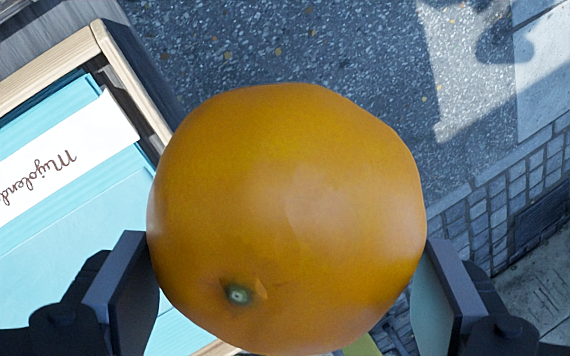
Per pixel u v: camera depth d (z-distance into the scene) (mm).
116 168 448
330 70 1602
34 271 474
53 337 96
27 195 426
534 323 2664
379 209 115
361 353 2461
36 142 402
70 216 456
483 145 2124
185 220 115
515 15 1770
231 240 112
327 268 112
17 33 365
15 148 398
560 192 2655
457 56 1774
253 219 110
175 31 1335
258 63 1490
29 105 393
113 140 430
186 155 118
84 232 472
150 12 1278
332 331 120
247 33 1420
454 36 1715
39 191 429
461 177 2189
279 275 112
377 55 1638
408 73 1732
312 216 110
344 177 113
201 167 115
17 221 437
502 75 1924
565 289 2706
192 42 1372
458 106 1924
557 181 2586
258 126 116
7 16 337
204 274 118
